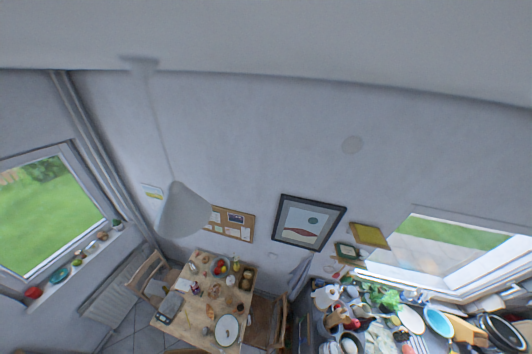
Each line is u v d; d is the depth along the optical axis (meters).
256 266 1.557
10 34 0.149
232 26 0.131
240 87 0.661
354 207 0.844
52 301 0.959
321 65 0.285
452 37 0.096
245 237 1.286
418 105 0.524
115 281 1.340
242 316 1.191
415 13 0.078
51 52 0.268
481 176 0.581
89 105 0.955
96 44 0.212
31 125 0.756
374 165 0.688
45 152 0.877
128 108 0.884
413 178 0.670
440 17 0.076
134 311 1.651
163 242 1.886
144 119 0.898
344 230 0.960
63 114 0.880
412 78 0.291
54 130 0.854
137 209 1.567
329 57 0.214
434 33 0.096
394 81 0.376
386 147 0.633
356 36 0.125
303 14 0.099
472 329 0.906
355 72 0.320
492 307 0.959
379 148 0.643
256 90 0.651
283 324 1.121
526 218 0.608
